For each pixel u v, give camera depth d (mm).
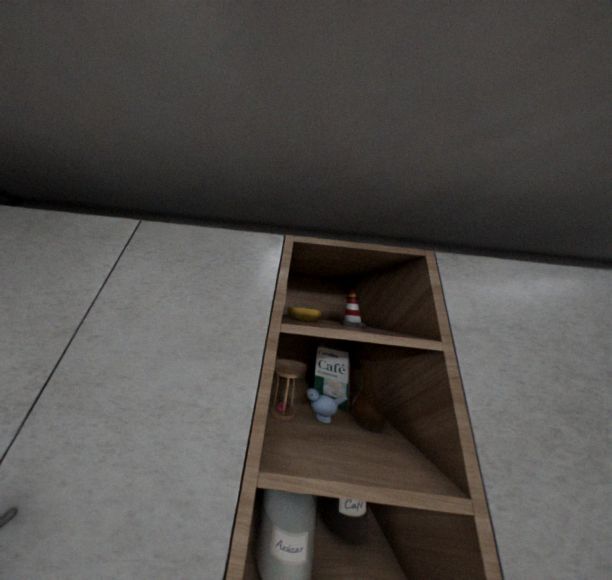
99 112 342
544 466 224
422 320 319
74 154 460
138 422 229
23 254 317
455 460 232
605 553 196
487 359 270
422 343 277
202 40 231
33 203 750
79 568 182
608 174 350
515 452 228
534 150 321
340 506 309
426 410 282
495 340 282
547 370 267
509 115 273
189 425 230
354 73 246
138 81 284
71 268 309
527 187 403
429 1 184
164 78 276
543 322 295
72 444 219
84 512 197
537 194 419
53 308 282
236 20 211
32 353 256
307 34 216
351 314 422
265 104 296
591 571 191
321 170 421
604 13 180
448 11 189
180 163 450
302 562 240
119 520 196
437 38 208
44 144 438
